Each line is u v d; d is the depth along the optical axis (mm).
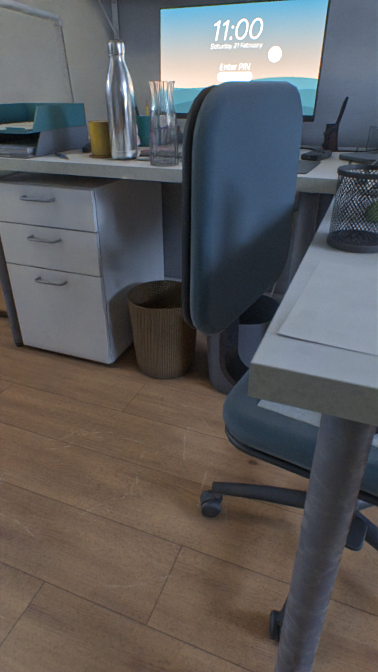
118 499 1144
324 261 560
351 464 417
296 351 372
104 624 879
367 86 1499
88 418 1423
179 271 2100
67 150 1520
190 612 898
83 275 1508
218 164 611
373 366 352
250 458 1268
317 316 427
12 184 1444
